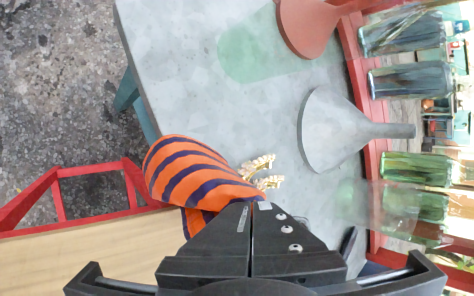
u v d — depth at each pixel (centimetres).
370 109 47.2
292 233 10.6
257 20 30.0
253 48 29.9
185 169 19.1
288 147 35.2
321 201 42.1
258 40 30.4
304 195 38.5
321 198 42.0
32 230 19.2
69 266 19.7
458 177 435.4
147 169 23.7
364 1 25.4
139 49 20.8
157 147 22.8
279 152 34.0
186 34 23.8
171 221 28.0
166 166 20.7
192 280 6.8
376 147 50.2
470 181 415.6
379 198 54.9
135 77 22.4
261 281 5.4
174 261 7.6
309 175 39.0
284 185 35.1
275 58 32.5
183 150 21.3
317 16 30.2
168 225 27.8
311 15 30.4
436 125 443.7
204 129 26.2
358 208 53.7
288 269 7.0
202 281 6.8
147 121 76.0
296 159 36.5
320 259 7.3
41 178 46.7
